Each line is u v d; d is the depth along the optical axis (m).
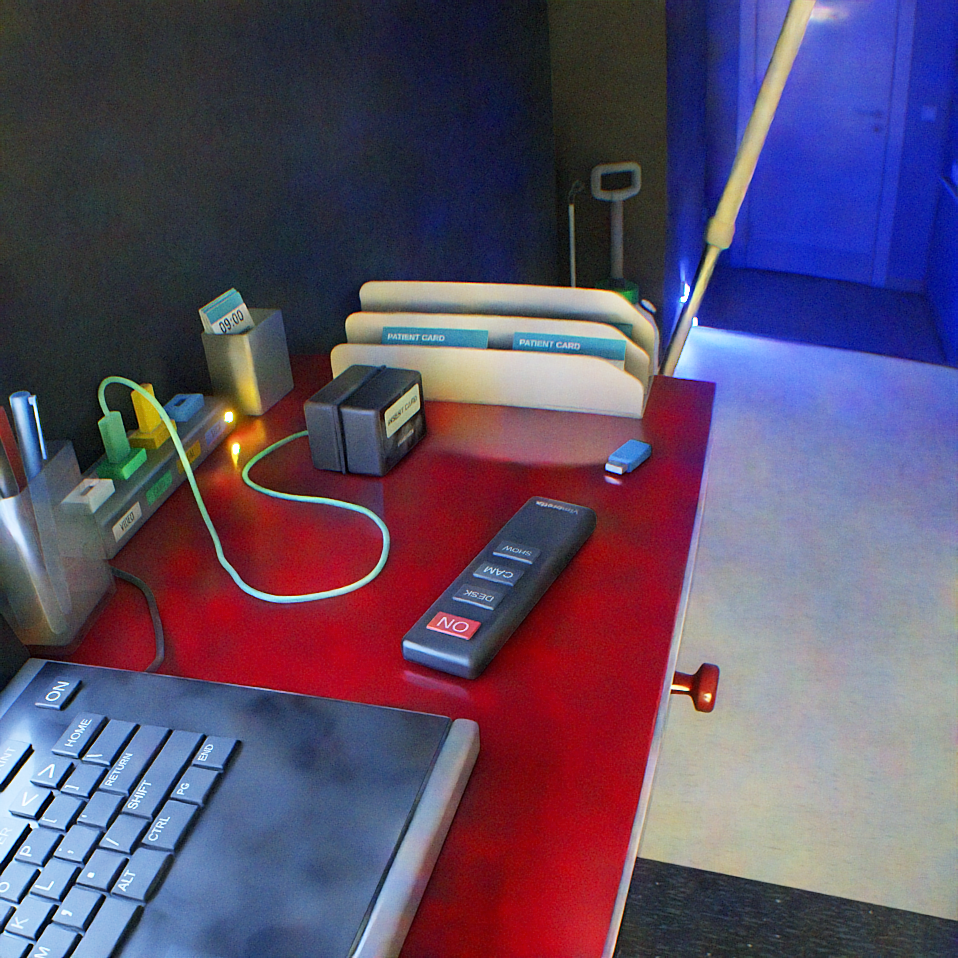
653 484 0.602
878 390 2.238
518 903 0.400
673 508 0.581
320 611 0.547
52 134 0.550
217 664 0.527
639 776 0.437
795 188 4.642
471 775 0.450
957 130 3.799
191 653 0.537
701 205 3.016
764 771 1.415
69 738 0.463
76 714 0.479
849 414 2.152
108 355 0.678
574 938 0.385
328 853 0.400
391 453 0.637
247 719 0.460
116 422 0.615
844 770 1.396
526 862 0.413
